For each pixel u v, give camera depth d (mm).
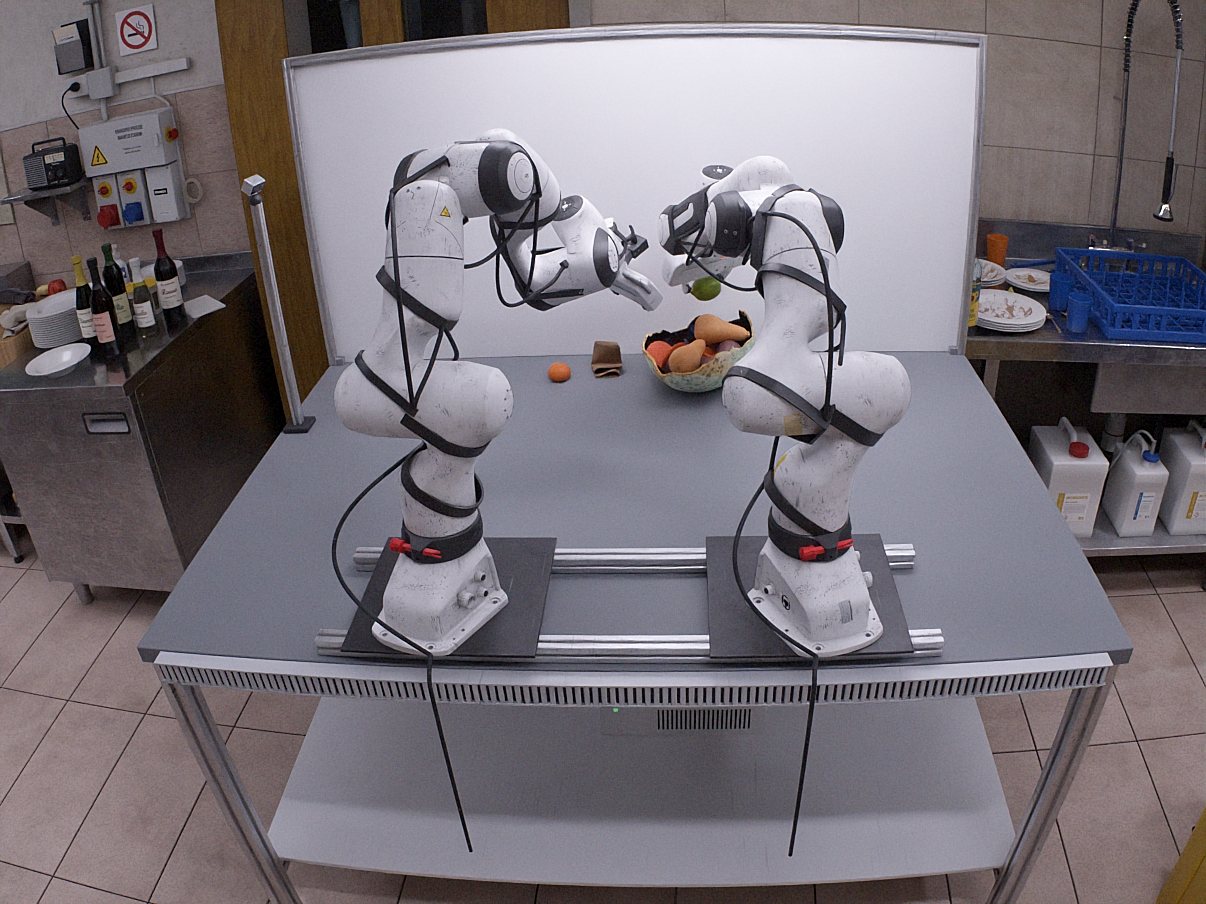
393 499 1764
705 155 2034
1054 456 2535
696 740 2025
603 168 2065
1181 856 1600
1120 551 2566
